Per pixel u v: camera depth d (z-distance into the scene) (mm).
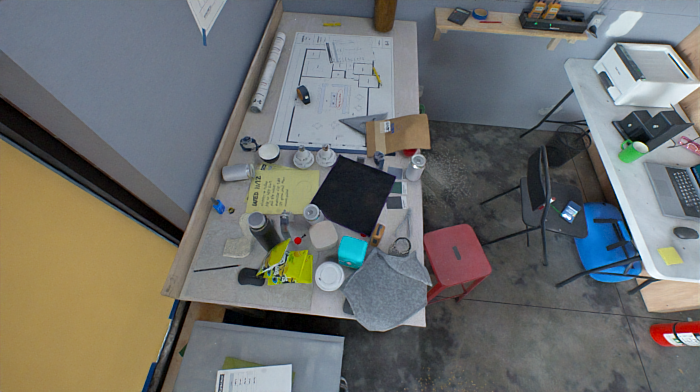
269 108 1480
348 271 1083
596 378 1699
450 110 2546
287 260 1010
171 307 1350
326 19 1870
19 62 522
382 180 1276
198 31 1060
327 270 965
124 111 766
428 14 1850
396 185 1269
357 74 1612
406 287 1050
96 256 922
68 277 834
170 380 1271
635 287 1883
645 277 1730
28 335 739
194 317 1397
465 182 2349
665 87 1634
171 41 921
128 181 906
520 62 2077
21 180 694
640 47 1776
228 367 1085
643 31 1803
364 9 1862
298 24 1838
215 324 1167
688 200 1435
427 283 1054
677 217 1393
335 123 1433
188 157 1075
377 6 1668
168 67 919
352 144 1371
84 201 864
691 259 1304
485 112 2526
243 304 1020
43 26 555
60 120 657
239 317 1751
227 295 1031
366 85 1570
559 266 2025
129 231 1052
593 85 1861
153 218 1111
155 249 1202
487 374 1701
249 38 1512
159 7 854
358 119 1437
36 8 540
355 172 1293
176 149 1000
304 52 1697
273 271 1015
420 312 1018
